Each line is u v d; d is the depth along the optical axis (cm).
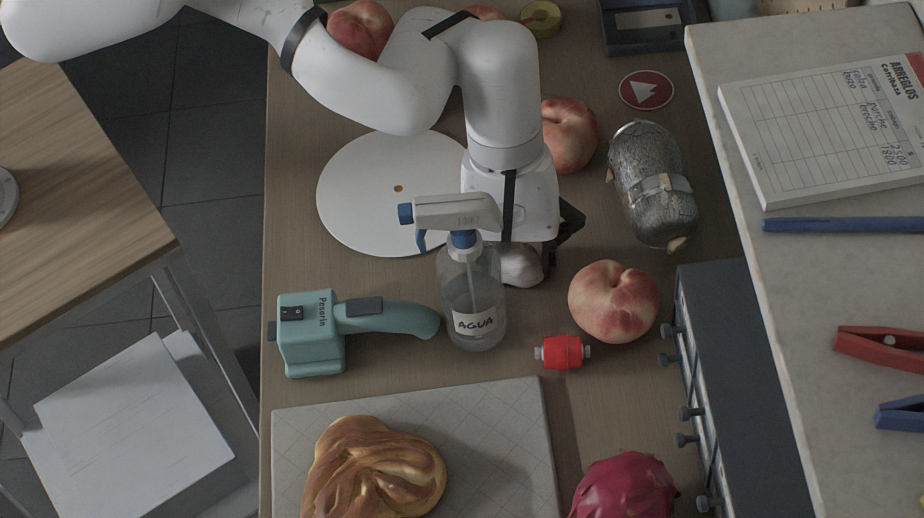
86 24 101.0
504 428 116.6
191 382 210.3
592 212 133.0
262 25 105.2
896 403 61.4
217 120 269.5
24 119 151.1
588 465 106.9
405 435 114.1
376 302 120.0
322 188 137.7
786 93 75.9
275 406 122.0
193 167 261.5
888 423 61.5
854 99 75.1
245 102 272.0
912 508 59.4
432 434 117.0
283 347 119.5
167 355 202.2
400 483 109.0
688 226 123.8
